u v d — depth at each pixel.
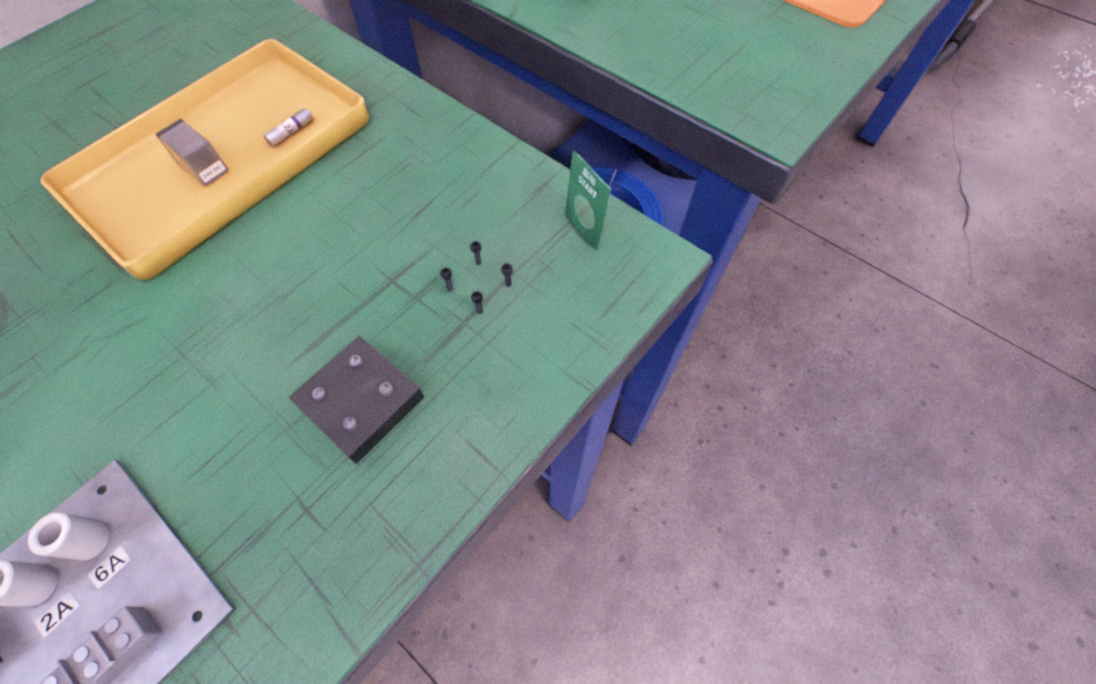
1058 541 1.010
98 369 0.329
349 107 0.424
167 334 0.339
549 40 0.462
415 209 0.380
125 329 0.341
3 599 0.246
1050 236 1.326
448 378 0.320
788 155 0.393
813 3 0.468
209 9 0.495
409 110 0.426
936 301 1.253
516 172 0.393
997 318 1.227
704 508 1.055
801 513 1.046
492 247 0.363
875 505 1.049
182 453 0.303
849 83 0.426
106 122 0.429
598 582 1.000
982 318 1.228
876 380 1.167
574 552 1.025
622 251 0.358
